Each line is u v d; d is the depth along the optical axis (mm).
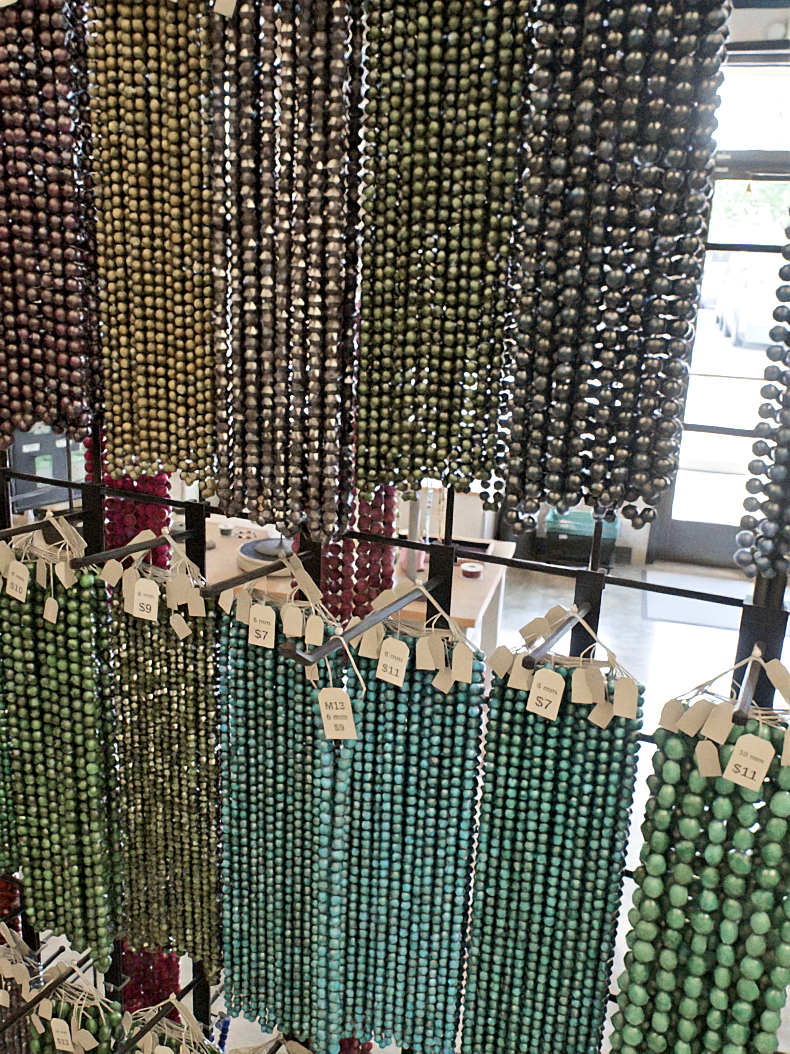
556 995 479
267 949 548
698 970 425
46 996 608
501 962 488
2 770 608
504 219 395
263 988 558
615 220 365
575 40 360
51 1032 640
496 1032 506
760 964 411
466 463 430
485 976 494
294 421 452
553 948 478
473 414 440
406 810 488
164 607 524
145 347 492
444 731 467
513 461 410
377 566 538
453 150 402
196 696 553
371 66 405
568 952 468
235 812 535
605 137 361
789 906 397
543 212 394
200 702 530
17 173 488
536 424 401
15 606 558
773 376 373
